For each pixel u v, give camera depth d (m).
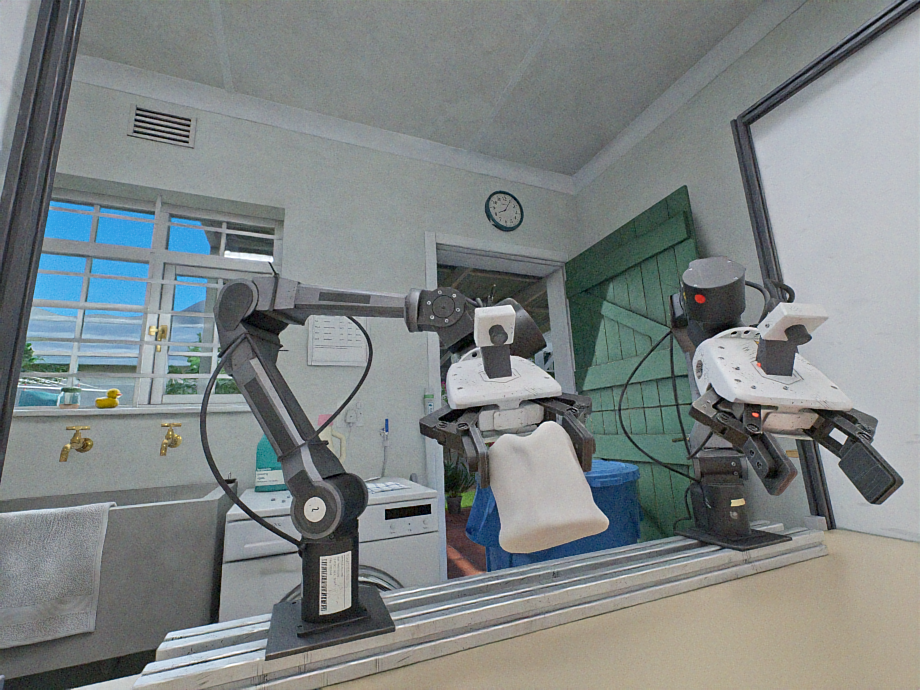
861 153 0.872
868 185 0.860
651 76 1.849
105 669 1.221
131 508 1.046
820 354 0.921
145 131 1.711
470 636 0.466
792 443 1.458
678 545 0.683
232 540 1.056
